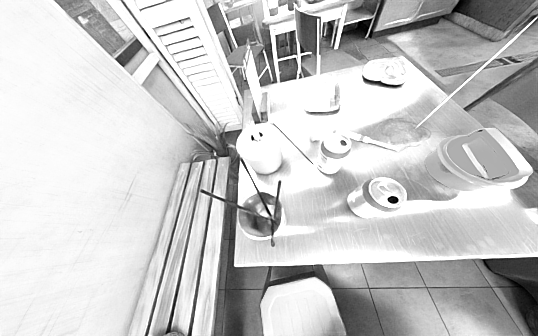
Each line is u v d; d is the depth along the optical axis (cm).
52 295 38.5
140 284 59.8
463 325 66.2
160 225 72.3
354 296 77.6
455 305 69.6
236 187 124.7
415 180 33.8
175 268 61.0
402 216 30.7
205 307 52.5
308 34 86.2
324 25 220.2
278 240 32.9
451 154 34.1
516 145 99.7
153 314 54.5
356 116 46.6
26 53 39.7
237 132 158.9
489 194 29.8
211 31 94.4
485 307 67.6
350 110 48.3
